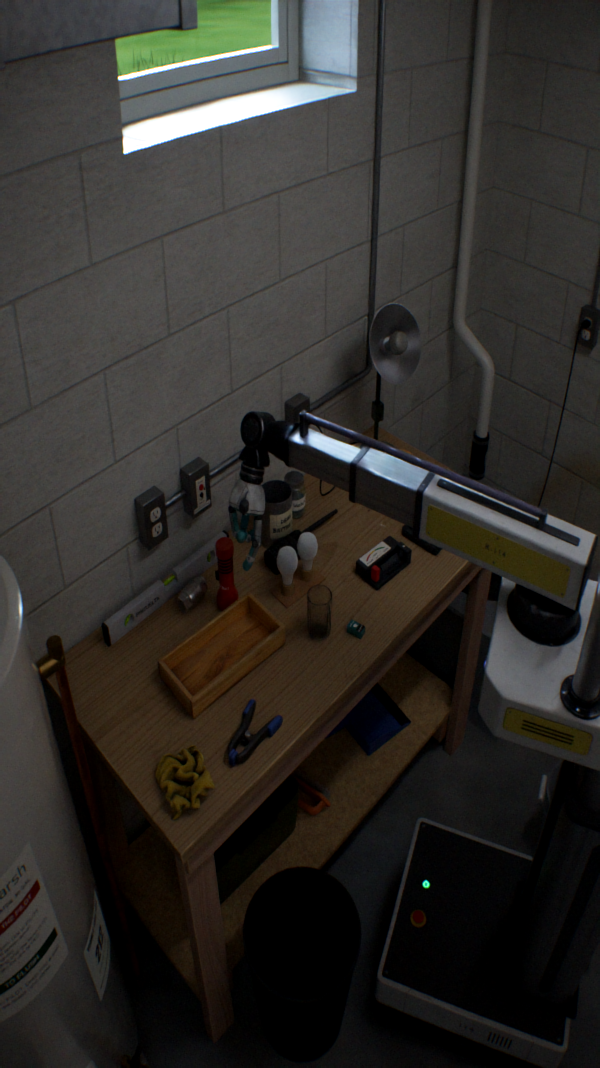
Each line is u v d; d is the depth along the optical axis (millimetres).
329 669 1808
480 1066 1971
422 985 1896
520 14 2350
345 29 1909
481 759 2730
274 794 2399
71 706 1356
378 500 1533
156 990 2142
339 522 2207
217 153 1689
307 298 2118
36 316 1483
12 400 1508
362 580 2030
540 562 1350
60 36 755
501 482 3181
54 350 1546
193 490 1970
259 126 1754
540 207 2578
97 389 1671
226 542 1881
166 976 2174
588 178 2399
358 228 2181
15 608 1129
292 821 2280
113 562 1896
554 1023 1802
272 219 1902
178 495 1971
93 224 1509
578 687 1263
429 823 2249
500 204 2698
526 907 1821
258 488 1708
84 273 1536
